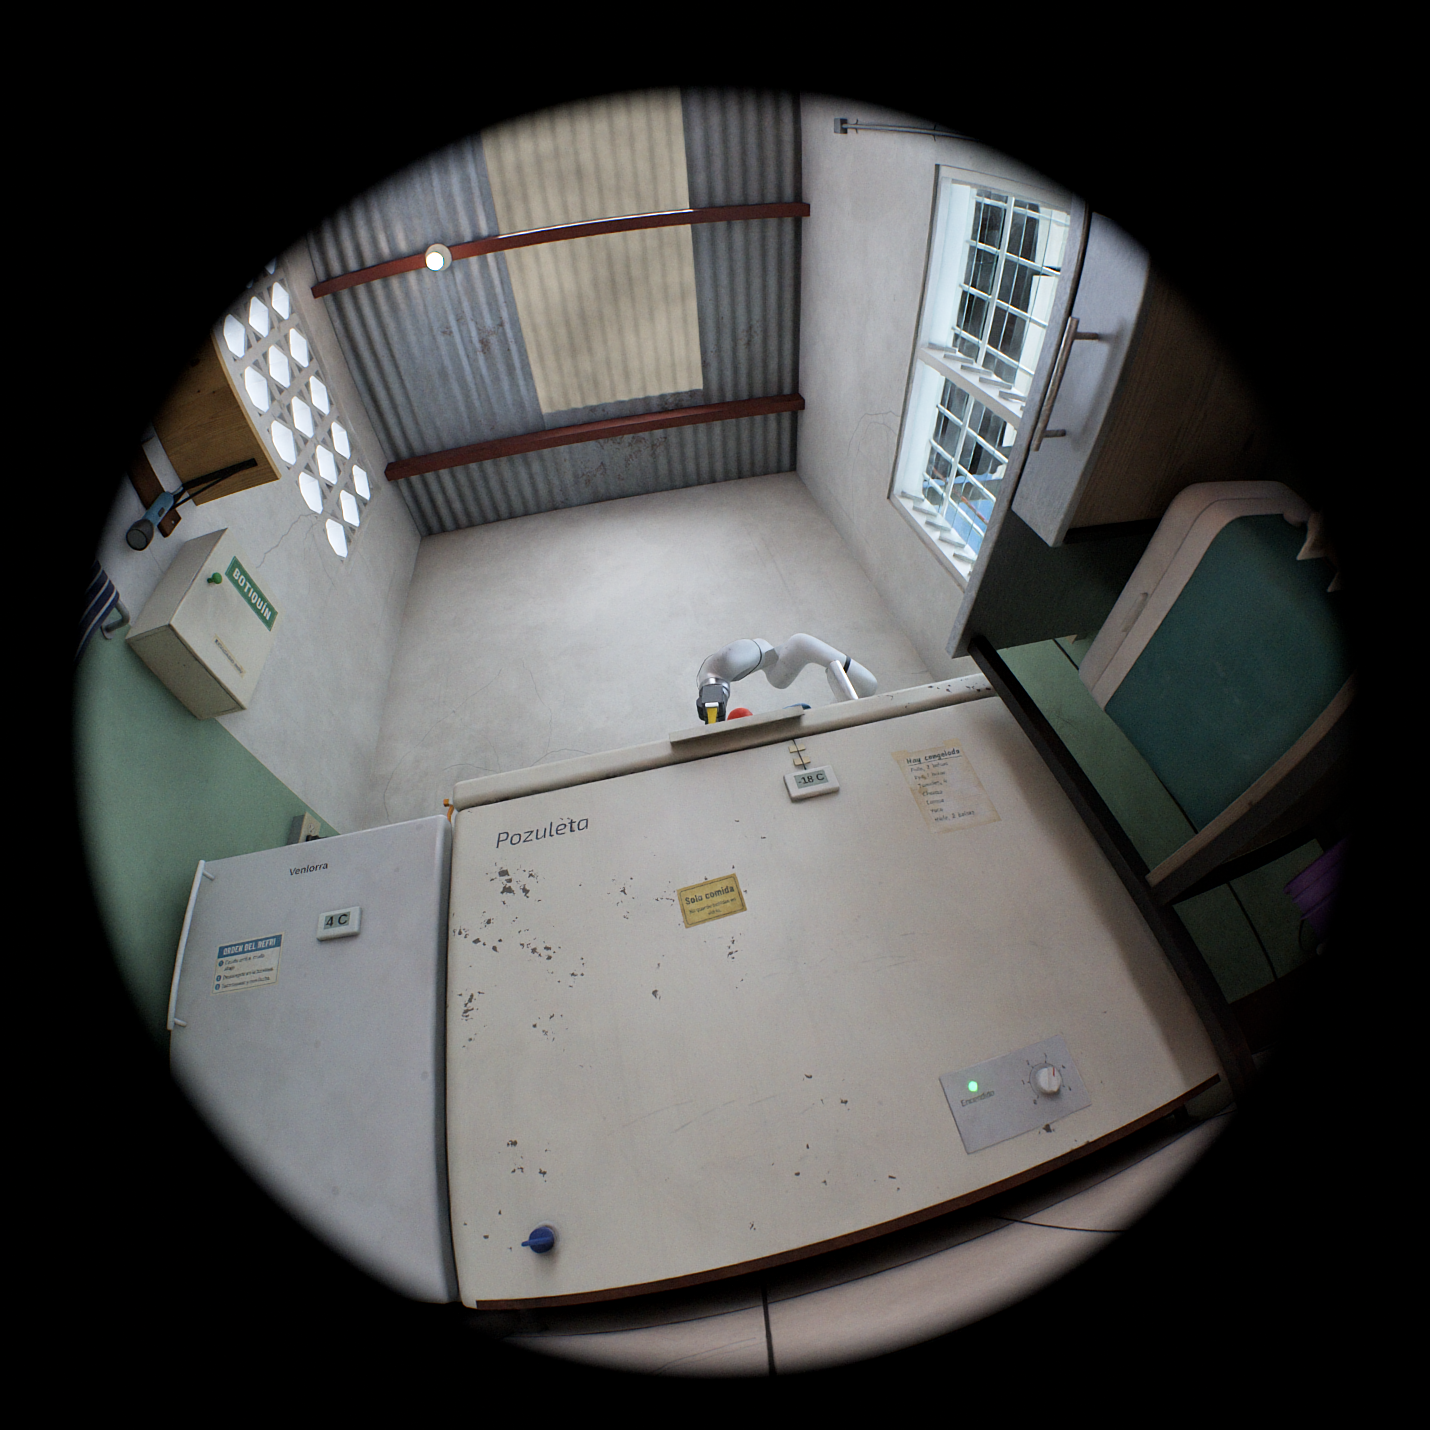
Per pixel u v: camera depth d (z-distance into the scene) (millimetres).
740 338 2550
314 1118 745
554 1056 745
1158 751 749
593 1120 694
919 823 940
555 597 2504
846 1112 687
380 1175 701
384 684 2190
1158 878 687
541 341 2383
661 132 1853
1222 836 575
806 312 2433
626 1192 641
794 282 2398
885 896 865
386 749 2010
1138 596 715
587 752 1956
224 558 1161
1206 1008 605
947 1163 640
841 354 2207
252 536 1462
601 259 2185
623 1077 726
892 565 2220
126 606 964
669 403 2709
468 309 2202
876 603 2369
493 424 2593
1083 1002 745
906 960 803
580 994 797
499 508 2897
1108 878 856
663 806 985
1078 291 556
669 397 2685
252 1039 816
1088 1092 672
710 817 967
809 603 2390
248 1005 851
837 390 2334
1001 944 807
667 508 2921
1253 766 602
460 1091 718
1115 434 617
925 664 2126
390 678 2242
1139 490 692
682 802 988
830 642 2236
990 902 848
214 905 968
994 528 834
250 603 1242
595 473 2881
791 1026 757
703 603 2425
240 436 1139
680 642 2280
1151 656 729
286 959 904
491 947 844
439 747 2003
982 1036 731
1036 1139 645
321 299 1982
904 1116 678
